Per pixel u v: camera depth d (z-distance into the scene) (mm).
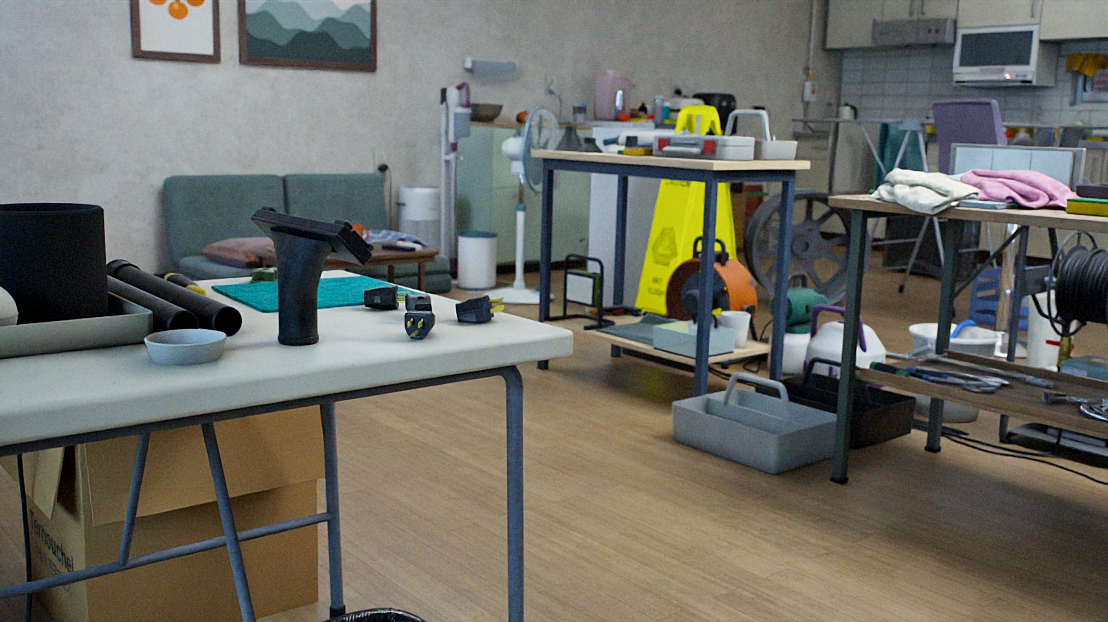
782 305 3355
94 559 1647
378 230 5346
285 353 1160
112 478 1614
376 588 1982
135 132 4999
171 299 1325
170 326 1261
